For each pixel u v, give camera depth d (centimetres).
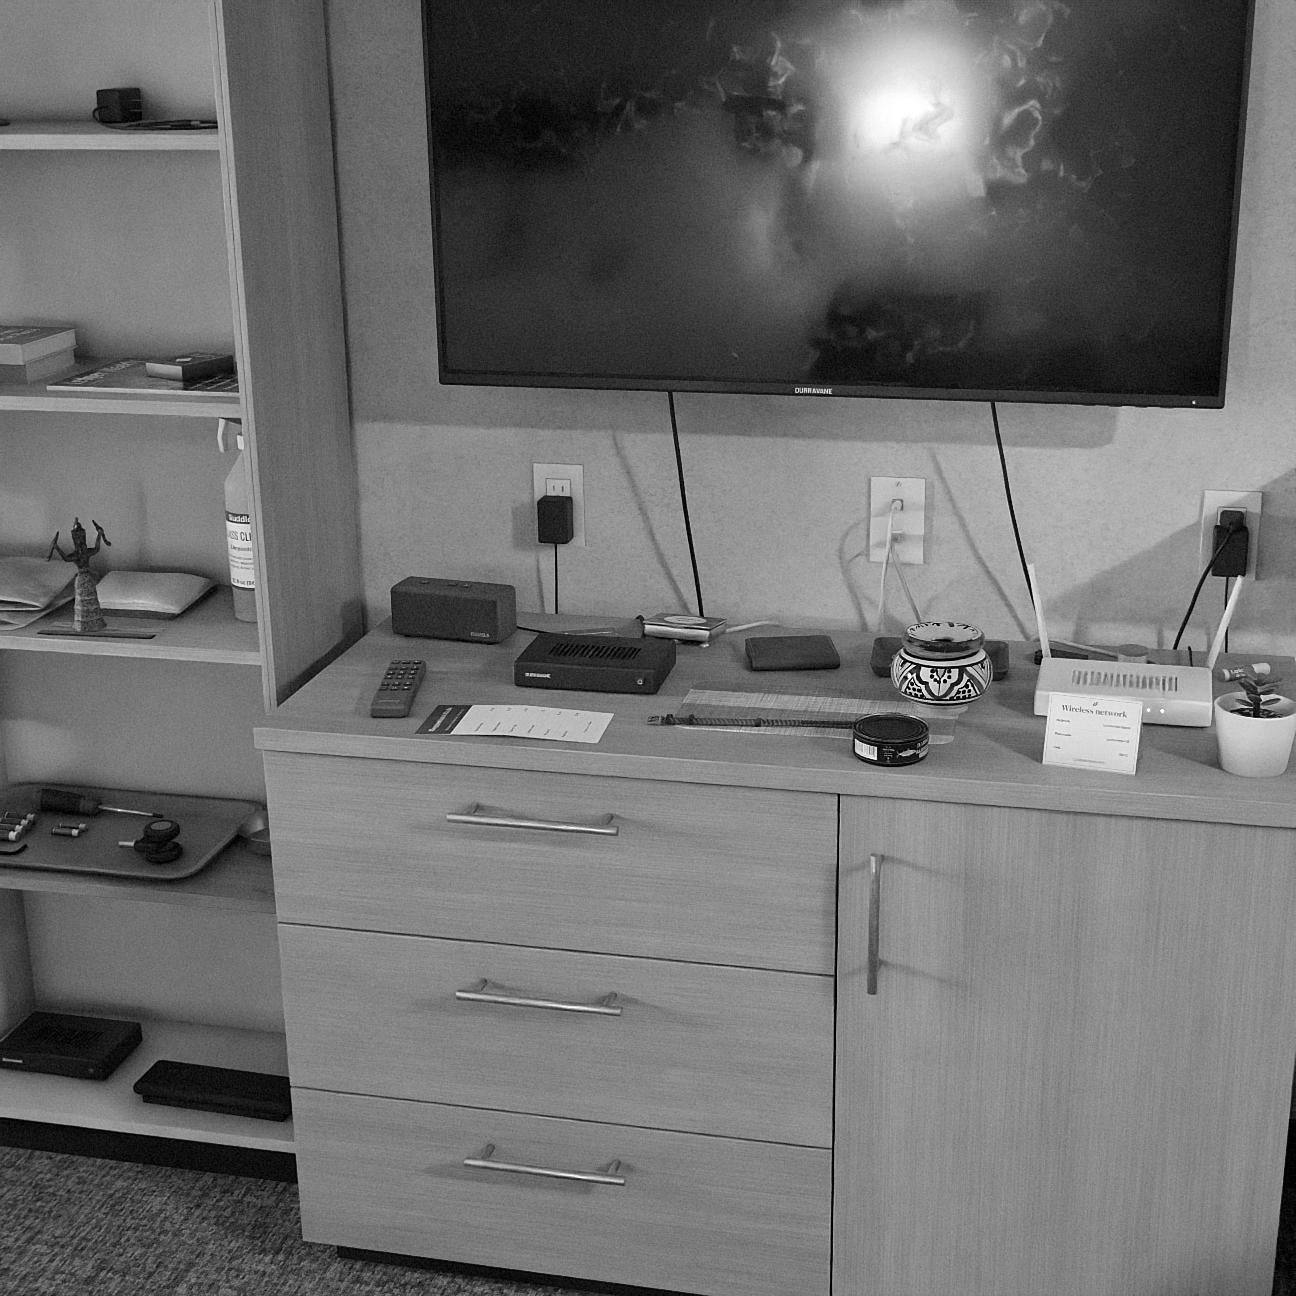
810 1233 237.6
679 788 223.5
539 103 239.8
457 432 271.0
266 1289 257.8
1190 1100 220.8
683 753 222.7
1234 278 241.5
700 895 227.0
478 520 274.3
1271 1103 218.7
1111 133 225.8
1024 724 230.0
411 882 235.3
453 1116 244.3
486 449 270.8
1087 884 215.7
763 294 240.7
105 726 294.2
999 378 237.3
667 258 242.0
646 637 263.0
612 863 228.4
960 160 230.5
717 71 233.8
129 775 295.9
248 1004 303.7
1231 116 222.3
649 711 235.9
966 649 228.6
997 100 227.5
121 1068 294.4
